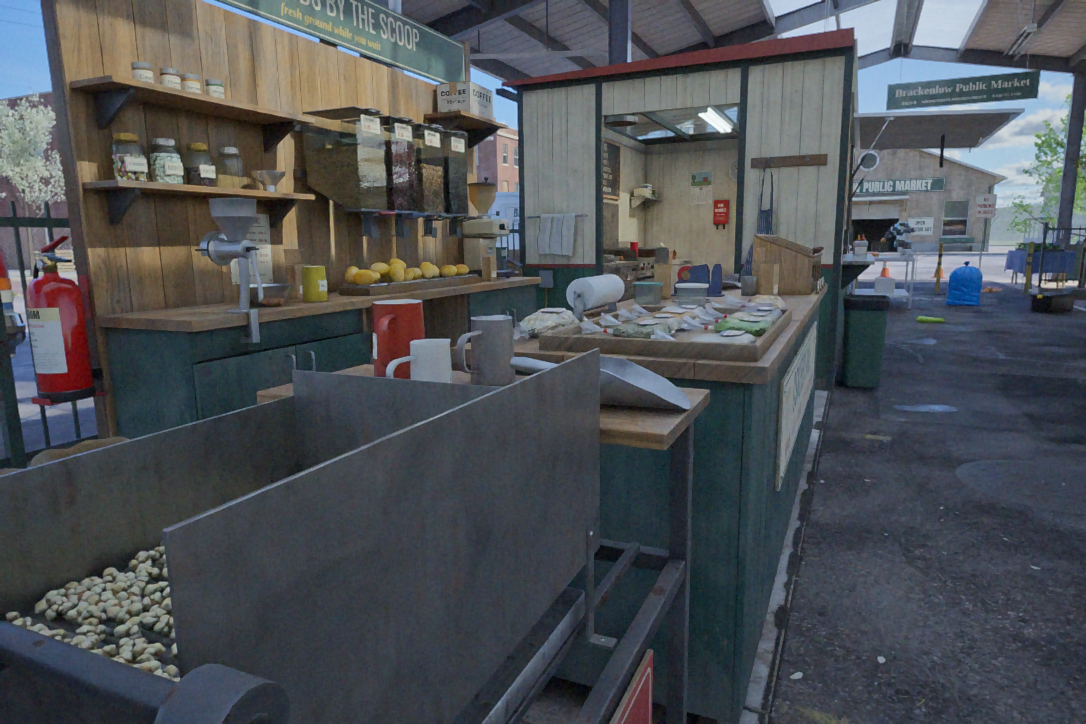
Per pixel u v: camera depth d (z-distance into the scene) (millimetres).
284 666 395
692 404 991
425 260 3900
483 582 611
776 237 3418
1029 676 1735
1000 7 13076
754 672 1767
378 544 469
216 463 950
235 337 2277
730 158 8426
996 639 1896
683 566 1090
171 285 2464
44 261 2104
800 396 2440
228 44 2621
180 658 333
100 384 2278
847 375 5145
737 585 1415
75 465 776
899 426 4042
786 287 2950
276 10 2821
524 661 809
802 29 14009
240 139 2698
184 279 2510
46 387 2121
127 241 2306
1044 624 1965
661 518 1457
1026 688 1689
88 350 2197
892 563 2346
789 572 2289
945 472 3243
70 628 712
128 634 687
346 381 1025
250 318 2231
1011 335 7665
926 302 11652
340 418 1042
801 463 2963
